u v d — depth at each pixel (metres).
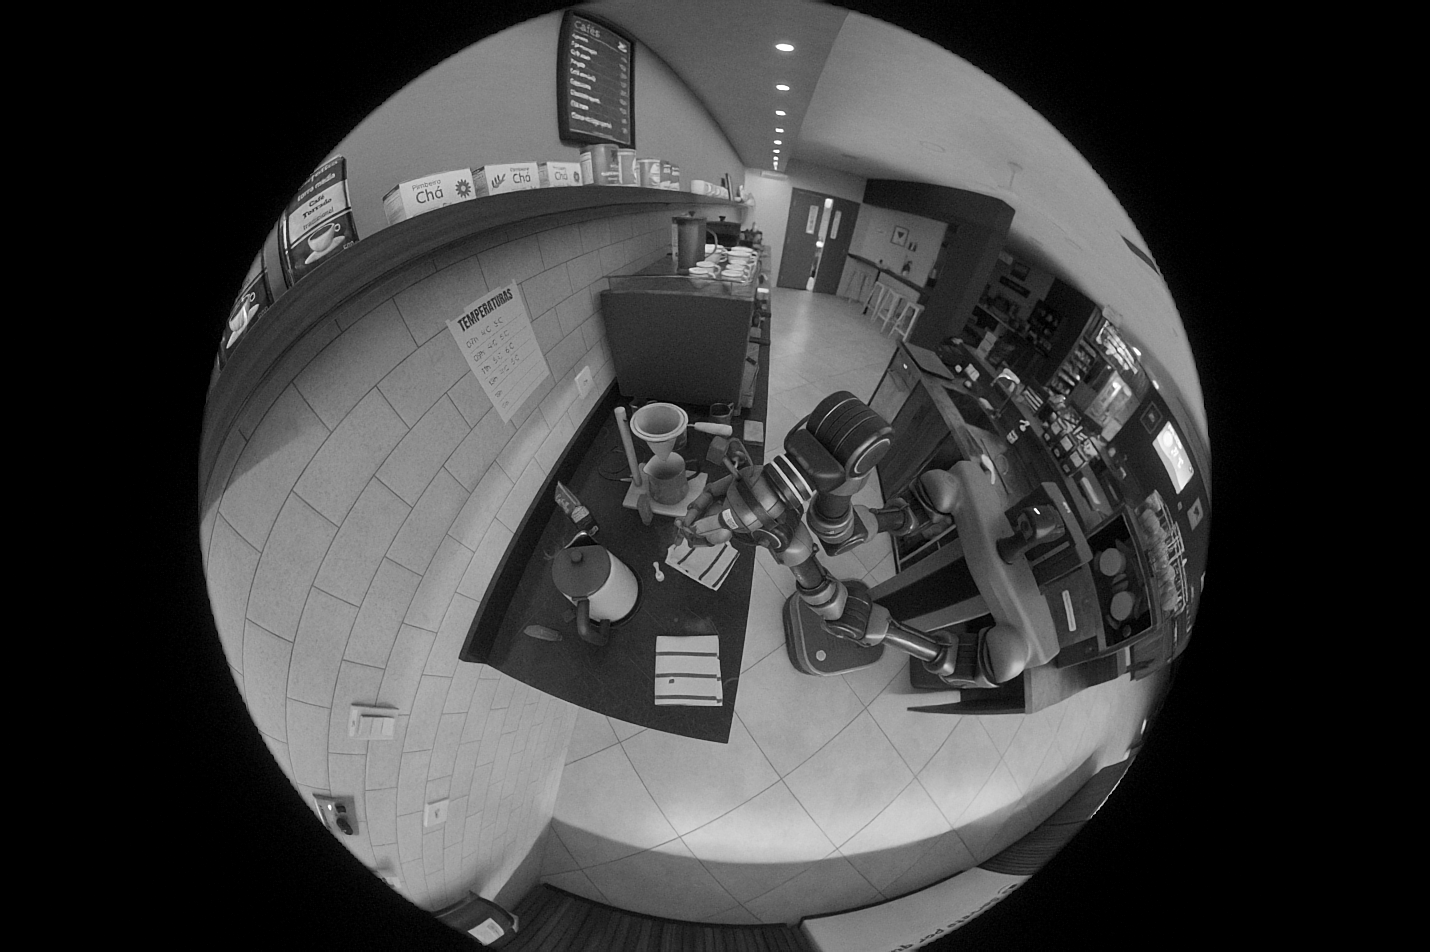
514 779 0.582
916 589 0.824
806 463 0.261
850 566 1.660
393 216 0.121
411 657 0.332
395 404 0.290
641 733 1.103
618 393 1.090
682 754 1.051
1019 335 3.749
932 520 0.621
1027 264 3.068
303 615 0.134
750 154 2.265
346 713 0.155
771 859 0.689
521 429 0.619
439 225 0.146
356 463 0.239
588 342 0.820
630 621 0.626
